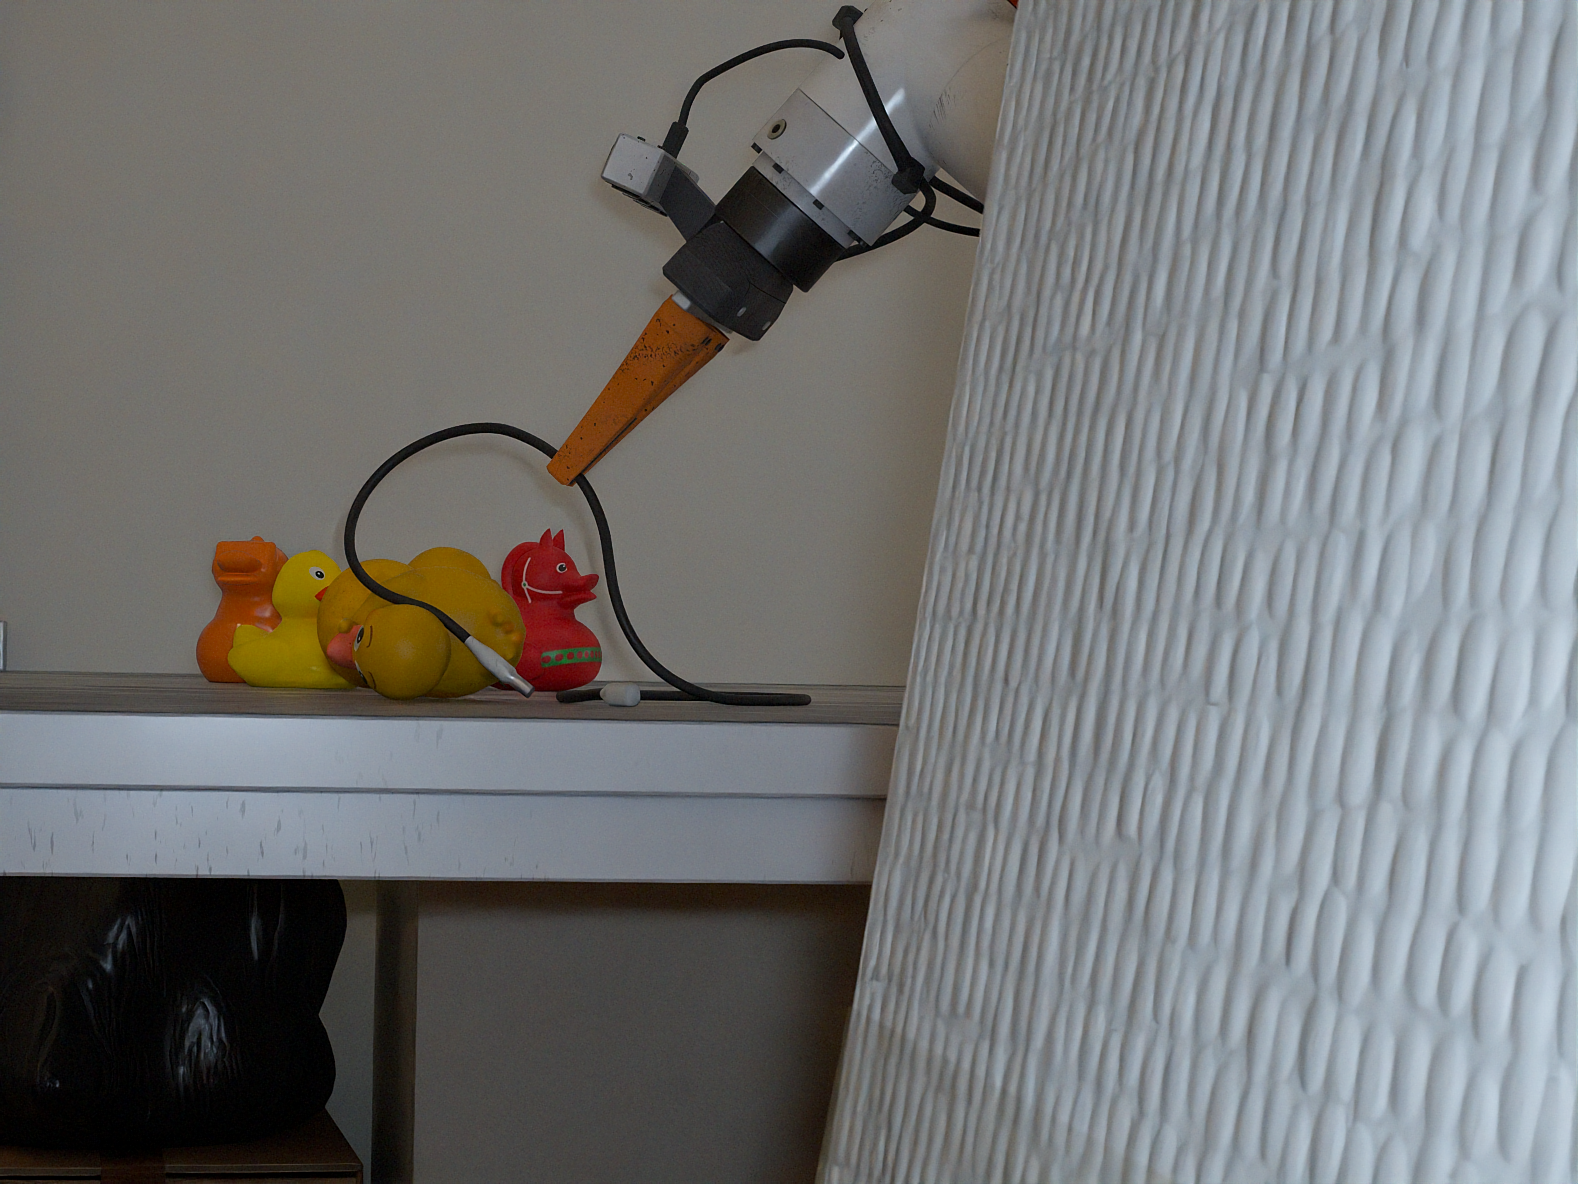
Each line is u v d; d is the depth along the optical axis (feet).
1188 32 1.934
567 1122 9.563
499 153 9.191
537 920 9.554
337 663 6.331
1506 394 1.379
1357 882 1.451
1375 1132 1.383
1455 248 1.462
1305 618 1.572
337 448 9.127
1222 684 1.676
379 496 9.141
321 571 7.337
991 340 2.283
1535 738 1.293
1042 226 2.197
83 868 5.094
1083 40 2.172
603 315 9.226
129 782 5.071
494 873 5.177
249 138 9.100
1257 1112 1.524
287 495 9.108
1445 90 1.507
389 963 10.560
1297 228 1.680
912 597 9.336
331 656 6.318
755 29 9.287
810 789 5.210
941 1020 2.108
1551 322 1.345
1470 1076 1.299
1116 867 1.799
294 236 9.115
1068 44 2.210
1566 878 1.244
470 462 9.175
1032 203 2.234
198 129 9.082
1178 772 1.722
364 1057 11.211
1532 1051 1.248
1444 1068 1.325
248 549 7.831
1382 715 1.455
